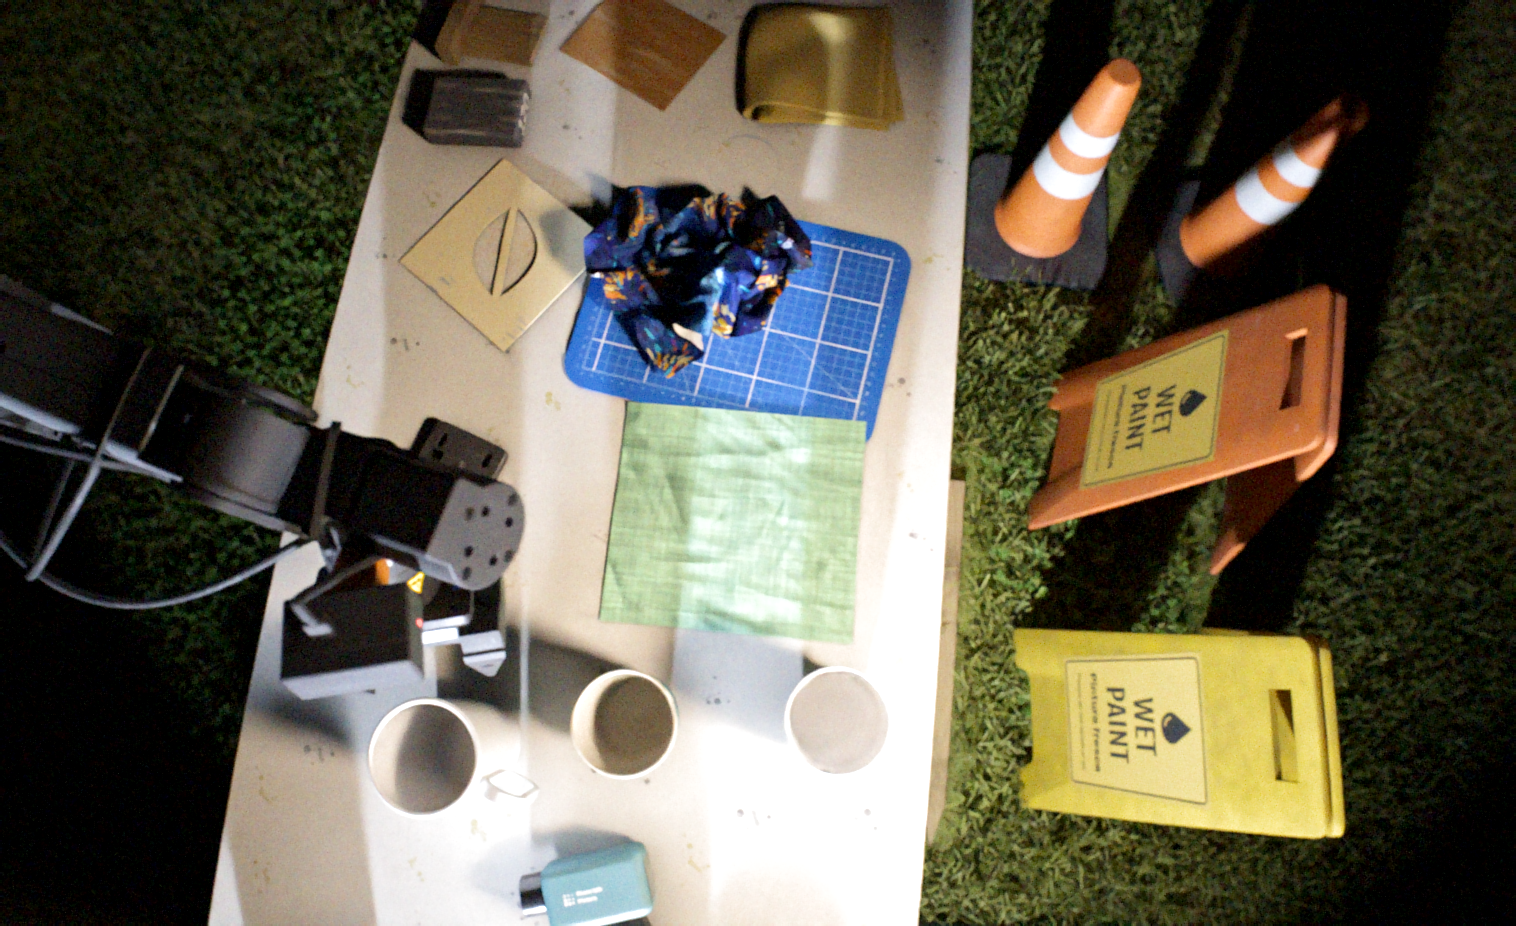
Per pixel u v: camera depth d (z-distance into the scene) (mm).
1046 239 1593
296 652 432
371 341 841
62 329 446
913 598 772
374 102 1730
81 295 1649
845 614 767
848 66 905
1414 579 1446
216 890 715
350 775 740
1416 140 1719
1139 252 1656
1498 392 1555
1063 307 1576
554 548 788
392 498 446
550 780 738
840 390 818
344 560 481
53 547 440
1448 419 1565
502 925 708
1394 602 1462
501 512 474
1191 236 1617
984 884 1366
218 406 406
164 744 1454
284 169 1709
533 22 921
